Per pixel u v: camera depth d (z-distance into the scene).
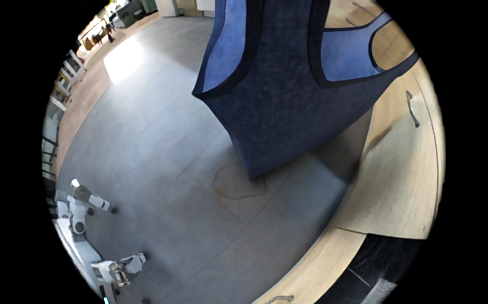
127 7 0.942
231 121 0.175
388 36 0.214
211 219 0.432
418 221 0.069
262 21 0.058
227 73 0.218
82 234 0.187
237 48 0.179
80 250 0.134
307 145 0.354
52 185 0.351
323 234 0.397
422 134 0.122
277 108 0.144
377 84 0.160
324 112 0.194
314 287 0.177
